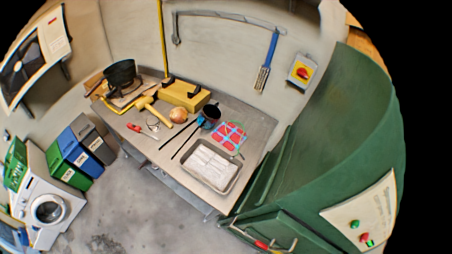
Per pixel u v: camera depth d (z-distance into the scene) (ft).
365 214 0.285
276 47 1.228
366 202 0.274
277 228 1.157
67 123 3.605
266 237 1.619
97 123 4.871
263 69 1.512
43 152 2.949
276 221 1.058
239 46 1.558
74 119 3.603
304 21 0.637
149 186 4.484
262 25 1.073
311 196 0.687
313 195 0.668
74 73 2.836
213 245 3.559
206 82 2.515
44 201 2.167
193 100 2.341
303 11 0.510
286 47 1.130
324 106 0.807
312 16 0.476
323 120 0.766
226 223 2.977
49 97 2.456
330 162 0.504
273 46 1.215
